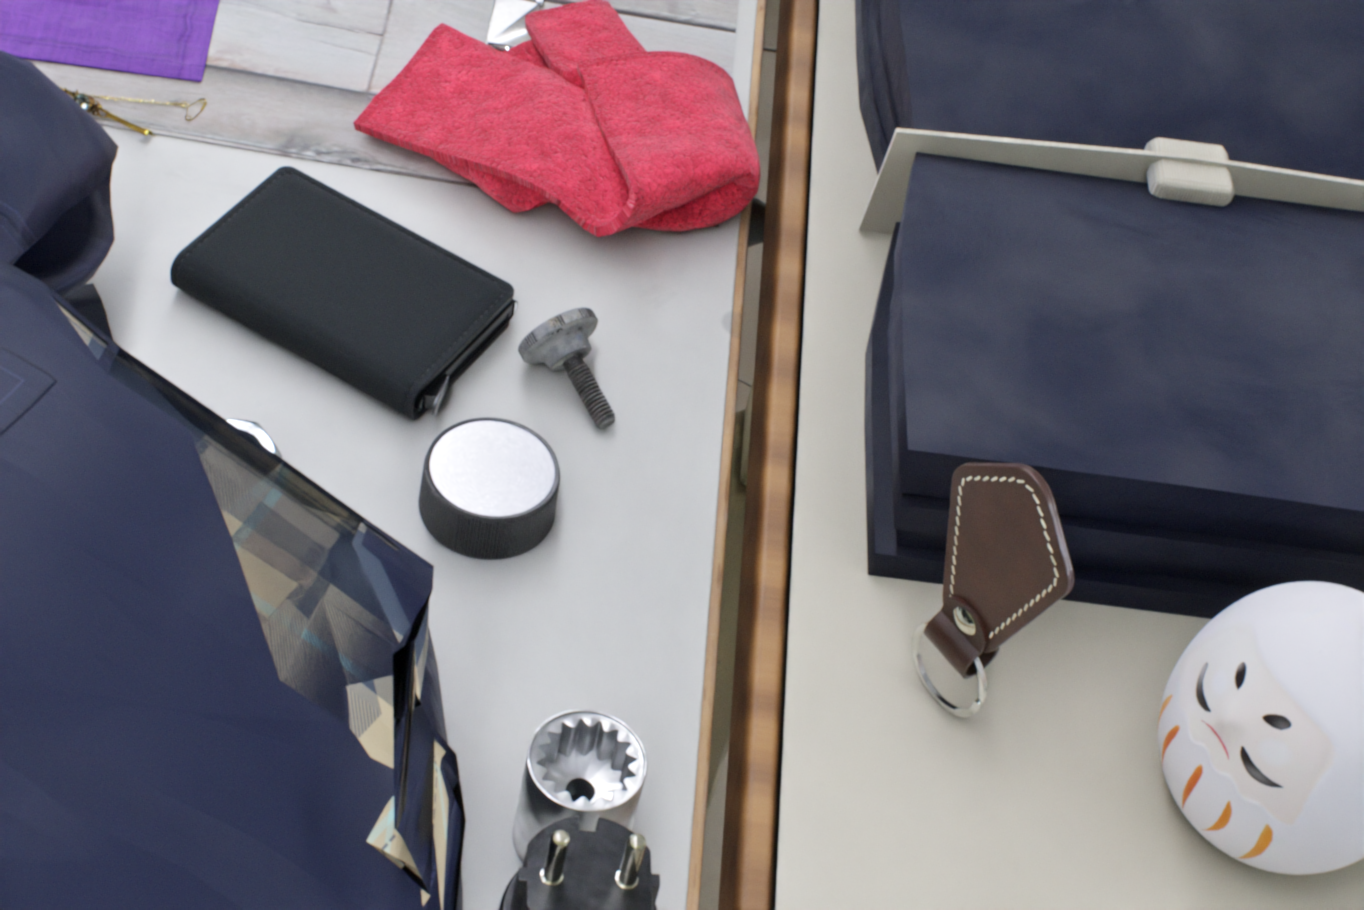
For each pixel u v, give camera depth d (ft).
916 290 2.476
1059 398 2.394
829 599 2.444
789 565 2.480
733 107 2.823
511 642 2.346
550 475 2.413
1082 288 2.516
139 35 2.863
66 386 1.998
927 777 2.312
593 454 2.530
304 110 2.824
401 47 2.929
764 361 2.710
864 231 2.835
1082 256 2.552
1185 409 2.408
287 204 2.631
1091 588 2.473
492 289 2.592
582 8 2.959
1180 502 2.355
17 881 1.690
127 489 1.960
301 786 1.867
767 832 2.241
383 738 1.908
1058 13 2.842
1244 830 2.201
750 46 3.040
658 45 3.008
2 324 2.010
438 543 2.416
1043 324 2.468
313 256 2.582
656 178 2.660
